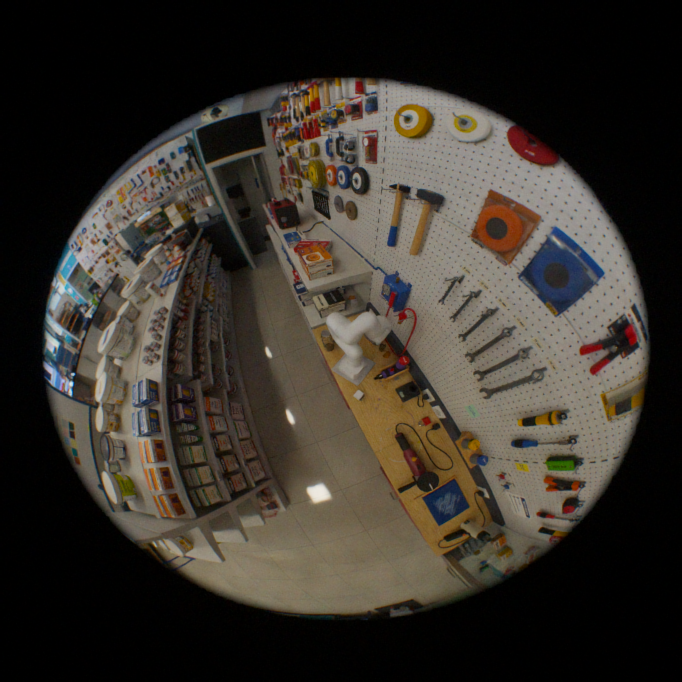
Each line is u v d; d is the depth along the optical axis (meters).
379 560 0.928
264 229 3.623
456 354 0.639
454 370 0.687
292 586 0.631
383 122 0.245
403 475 0.774
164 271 1.359
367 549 1.025
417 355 0.939
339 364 1.089
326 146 0.542
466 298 0.484
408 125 0.196
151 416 0.595
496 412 0.516
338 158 0.583
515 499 0.417
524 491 0.374
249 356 2.130
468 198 0.286
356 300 1.284
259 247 3.217
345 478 1.458
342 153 0.511
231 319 2.298
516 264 0.284
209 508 0.617
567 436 0.235
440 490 0.699
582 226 0.089
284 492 1.374
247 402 1.802
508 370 0.426
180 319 1.245
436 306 0.635
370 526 1.181
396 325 1.020
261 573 0.722
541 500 0.269
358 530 1.161
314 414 1.783
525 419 0.365
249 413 1.682
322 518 1.238
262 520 0.844
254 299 2.624
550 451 0.288
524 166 0.105
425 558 0.876
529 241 0.224
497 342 0.436
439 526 0.591
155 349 0.825
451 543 0.506
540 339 0.299
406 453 0.783
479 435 0.642
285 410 1.804
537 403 0.341
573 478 0.167
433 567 0.765
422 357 0.898
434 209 0.401
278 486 1.366
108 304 2.069
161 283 1.159
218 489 0.732
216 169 1.506
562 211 0.111
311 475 1.474
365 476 1.463
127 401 0.667
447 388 0.783
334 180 0.715
